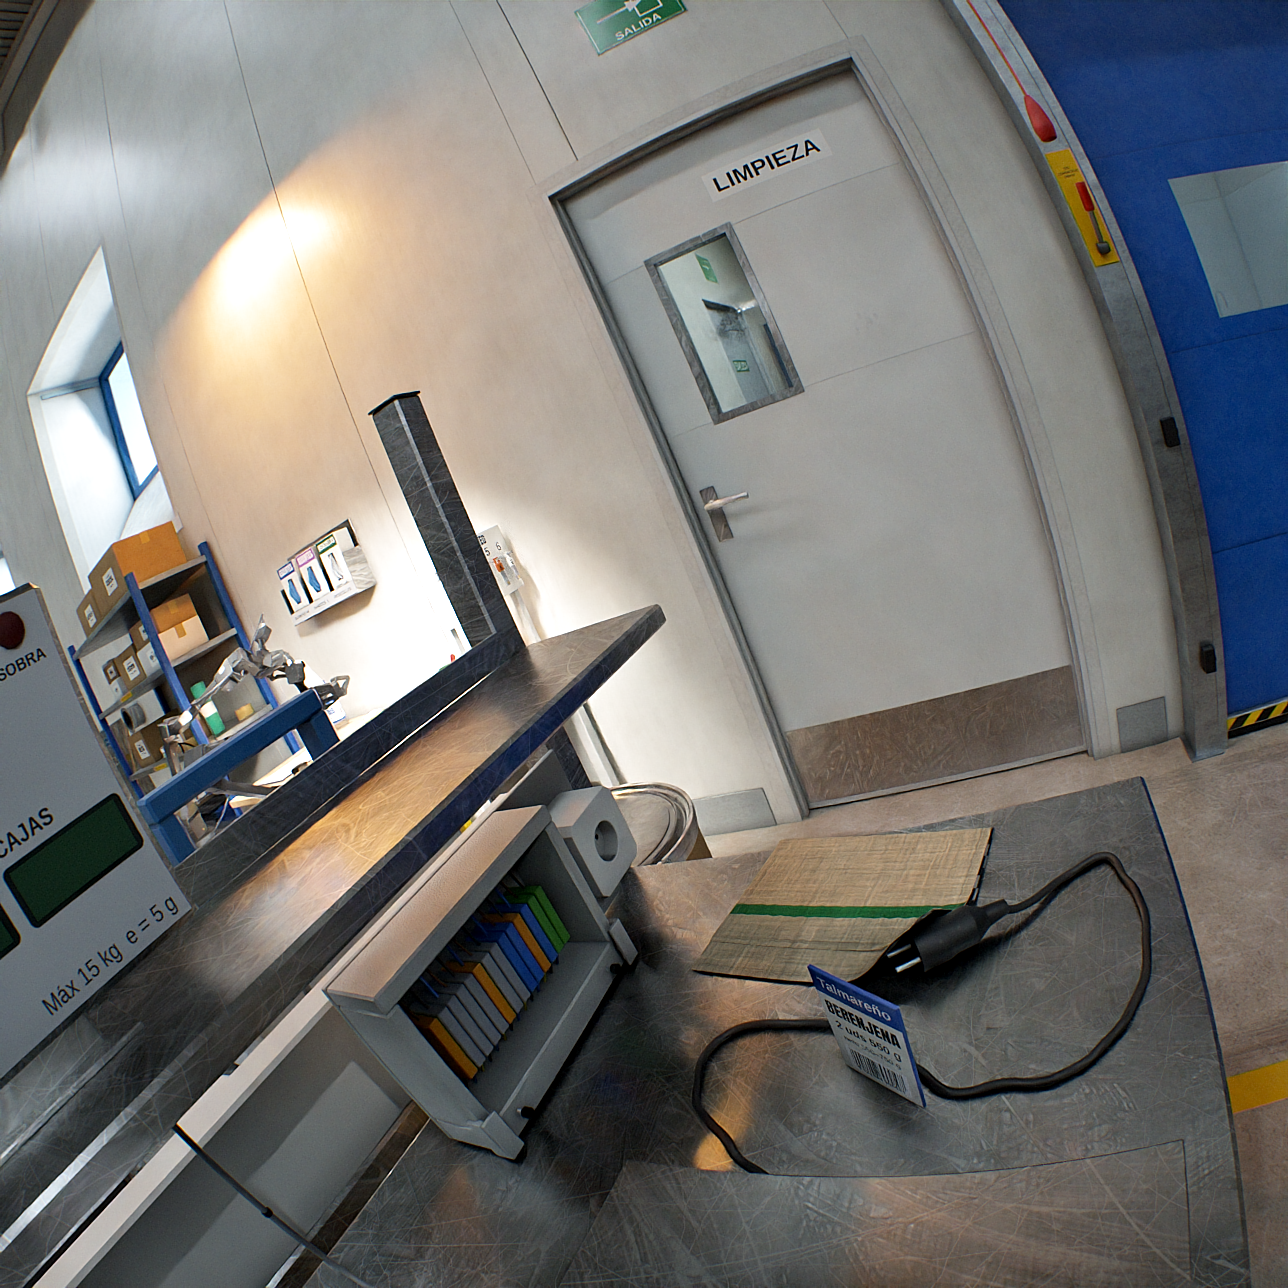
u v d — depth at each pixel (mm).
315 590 2525
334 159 1869
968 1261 202
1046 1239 193
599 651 568
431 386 2113
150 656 2686
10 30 1803
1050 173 1176
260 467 2530
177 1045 210
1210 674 1476
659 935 657
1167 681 1650
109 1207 272
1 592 5211
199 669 3266
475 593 684
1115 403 1443
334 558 2428
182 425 2632
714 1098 438
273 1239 348
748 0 1285
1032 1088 332
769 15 1293
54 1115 170
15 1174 132
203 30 1738
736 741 2234
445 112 1690
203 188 2089
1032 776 1908
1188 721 1608
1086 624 1692
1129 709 1720
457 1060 447
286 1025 471
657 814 1235
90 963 214
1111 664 1703
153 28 1785
